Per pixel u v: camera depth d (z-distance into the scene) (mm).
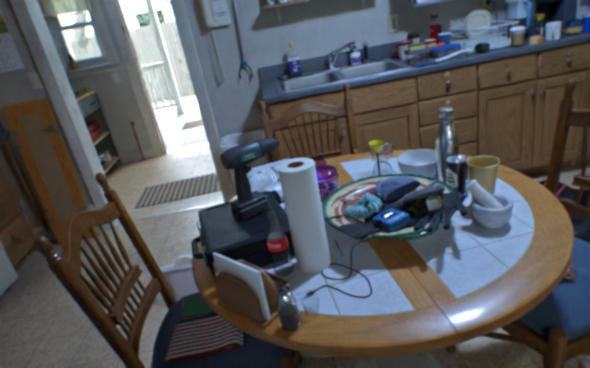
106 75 4649
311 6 2859
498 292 869
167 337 1323
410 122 2599
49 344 2161
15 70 2836
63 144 3015
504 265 946
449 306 857
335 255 1099
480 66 2506
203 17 2795
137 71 4665
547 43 2480
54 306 2474
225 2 2762
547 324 1121
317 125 2548
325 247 1036
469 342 1706
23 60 2816
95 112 4792
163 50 6781
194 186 3888
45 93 2911
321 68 3005
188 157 4789
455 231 1104
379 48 2990
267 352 1191
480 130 2665
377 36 2978
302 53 2973
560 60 2538
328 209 1200
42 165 3039
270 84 2850
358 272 1011
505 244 1015
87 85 4671
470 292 884
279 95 2446
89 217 1223
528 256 958
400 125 2601
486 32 2860
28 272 2918
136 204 3727
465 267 962
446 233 1103
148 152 5019
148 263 1440
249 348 1215
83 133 3114
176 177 4223
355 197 1277
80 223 1171
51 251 957
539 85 2587
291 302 846
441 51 2638
